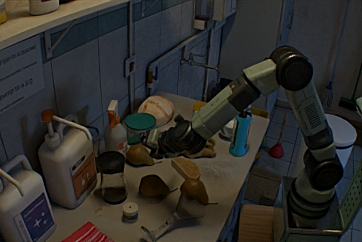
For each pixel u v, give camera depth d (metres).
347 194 0.946
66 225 0.946
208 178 1.190
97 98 1.252
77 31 1.024
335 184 0.946
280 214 1.052
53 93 1.000
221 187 1.152
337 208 1.002
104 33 1.172
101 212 1.011
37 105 0.942
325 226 0.934
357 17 2.753
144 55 1.512
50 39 0.911
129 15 1.276
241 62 2.653
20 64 0.826
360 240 1.961
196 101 1.686
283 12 2.310
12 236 0.762
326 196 0.959
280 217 1.042
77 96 1.128
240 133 1.248
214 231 0.978
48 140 0.885
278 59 0.780
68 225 0.947
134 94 1.529
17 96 0.849
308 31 3.046
